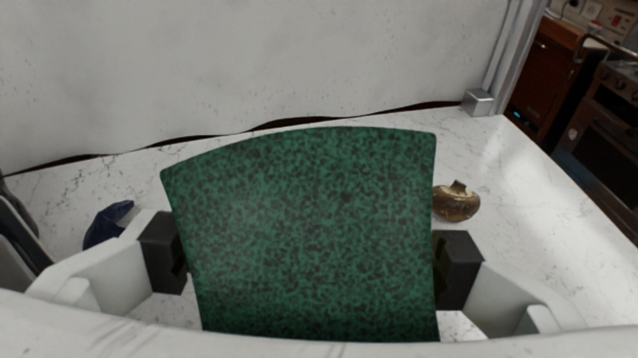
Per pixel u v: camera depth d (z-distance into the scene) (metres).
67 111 0.363
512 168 0.461
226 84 0.411
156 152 0.424
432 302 0.077
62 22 0.291
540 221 0.387
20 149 0.361
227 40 0.374
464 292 0.084
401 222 0.079
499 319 0.075
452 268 0.081
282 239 0.079
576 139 1.162
